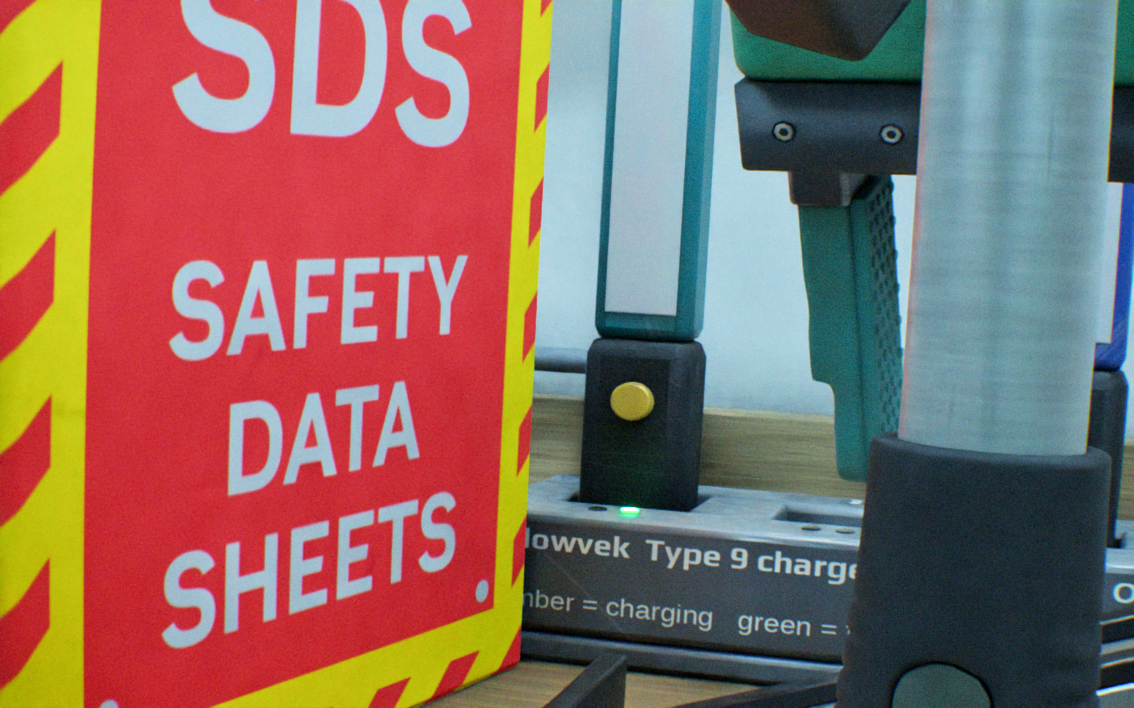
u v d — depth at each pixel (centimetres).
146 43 45.4
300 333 52.5
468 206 60.2
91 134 43.9
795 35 27.4
